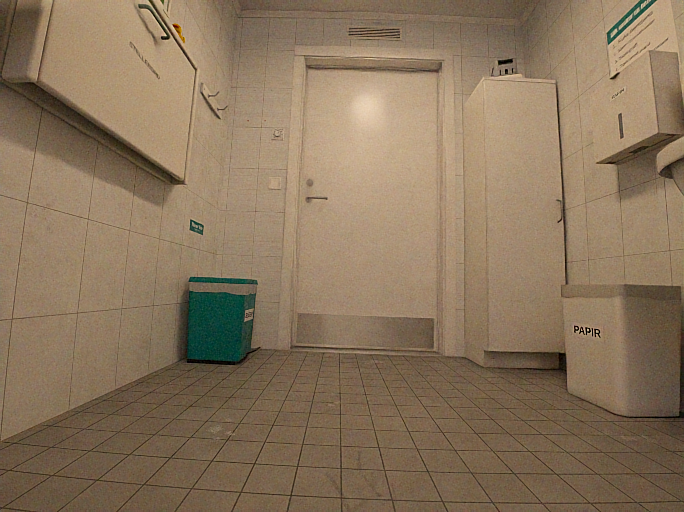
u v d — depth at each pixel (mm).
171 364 1477
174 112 1266
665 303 1020
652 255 1184
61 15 722
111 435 771
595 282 1464
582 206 1564
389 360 1759
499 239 1669
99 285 1011
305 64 2159
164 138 1204
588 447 794
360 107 2184
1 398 701
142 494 561
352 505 562
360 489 610
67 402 891
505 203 1688
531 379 1444
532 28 2016
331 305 2048
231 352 1514
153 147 1135
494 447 793
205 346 1518
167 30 1111
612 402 1033
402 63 2151
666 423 944
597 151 1328
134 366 1204
